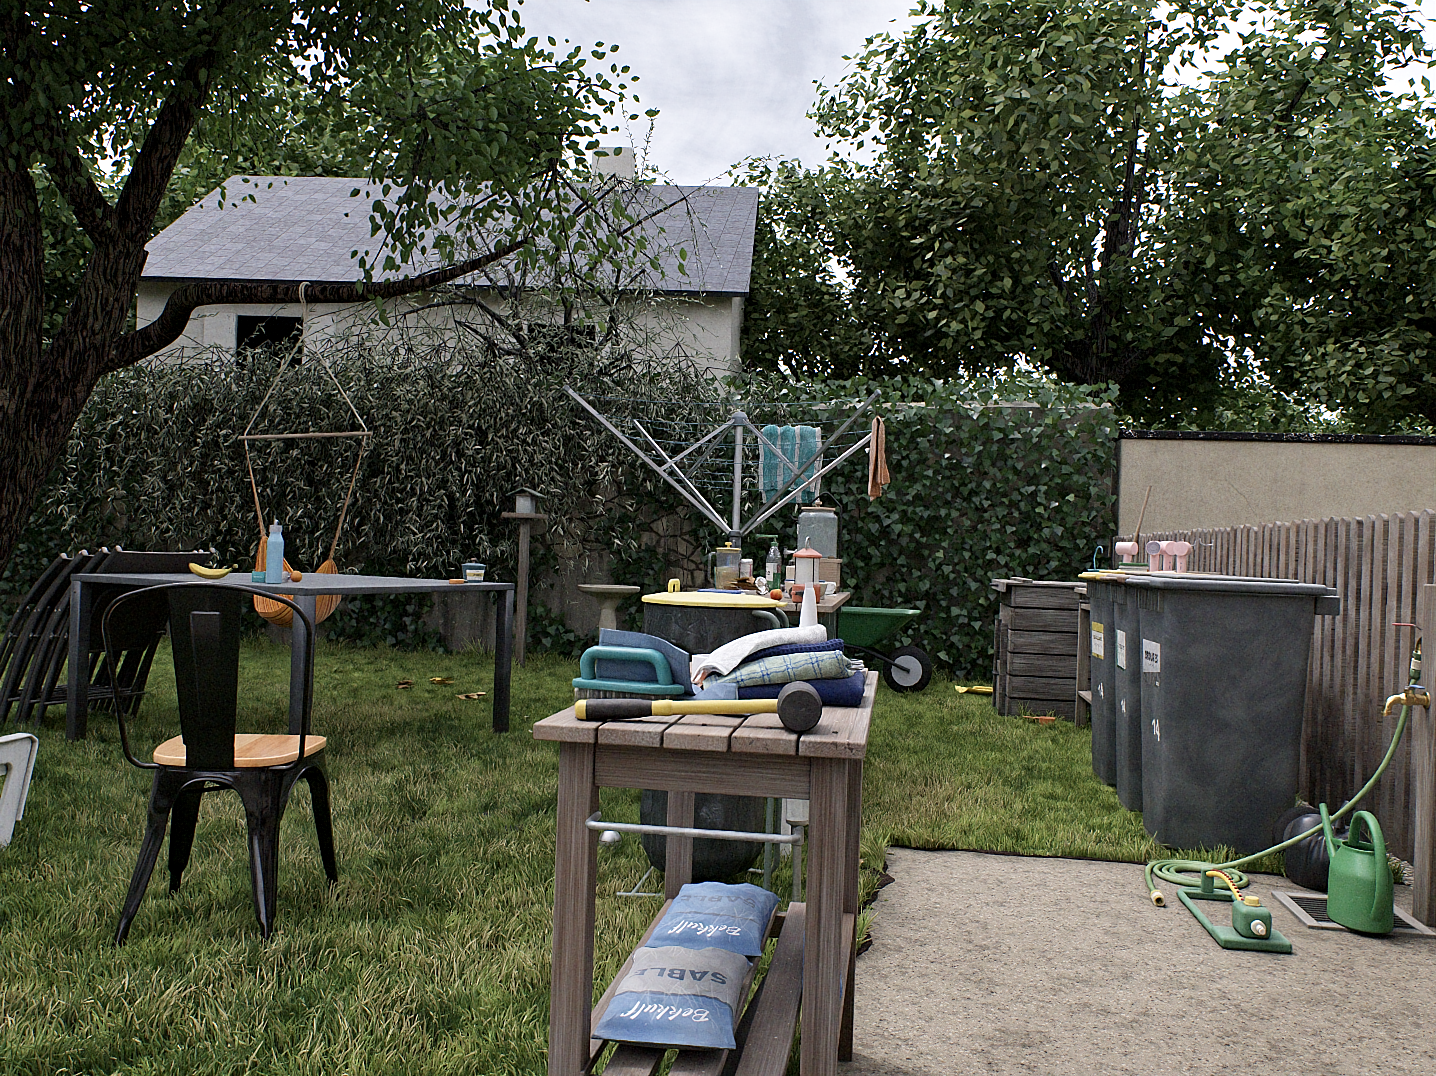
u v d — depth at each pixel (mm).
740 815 3261
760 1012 1737
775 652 1820
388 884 3143
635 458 8936
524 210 7177
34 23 7247
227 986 2342
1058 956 2863
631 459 8889
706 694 1633
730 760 1505
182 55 8525
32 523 10284
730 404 9535
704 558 9433
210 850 3412
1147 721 4130
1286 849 3628
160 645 9382
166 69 7881
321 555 9390
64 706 6061
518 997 2437
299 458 9655
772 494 7903
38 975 2468
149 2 7991
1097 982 2695
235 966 2598
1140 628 4229
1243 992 2665
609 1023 1568
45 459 7781
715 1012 1585
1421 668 3304
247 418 9743
